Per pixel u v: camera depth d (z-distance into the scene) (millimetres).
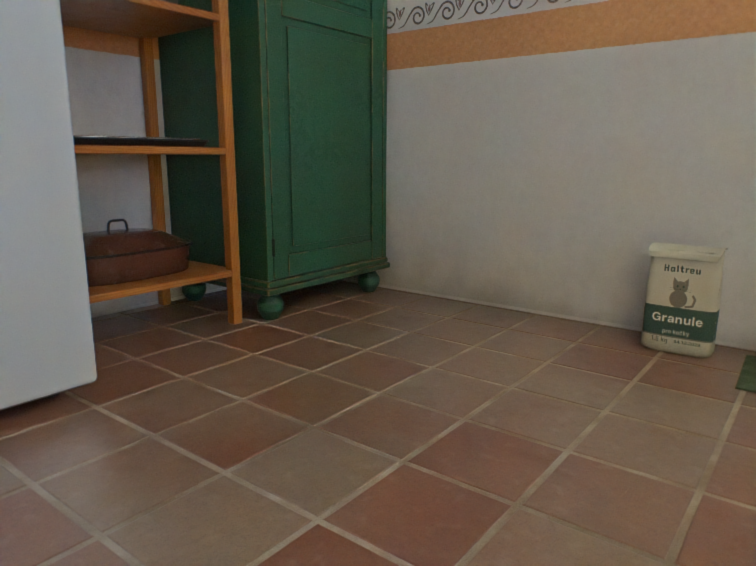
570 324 1724
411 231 2087
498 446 994
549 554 724
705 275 1394
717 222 1503
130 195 1822
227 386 1248
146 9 1416
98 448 981
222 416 1104
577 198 1711
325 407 1146
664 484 881
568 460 949
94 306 1777
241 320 1721
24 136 1002
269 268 1686
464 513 807
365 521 788
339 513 805
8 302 1016
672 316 1453
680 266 1426
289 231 1739
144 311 1853
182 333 1625
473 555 724
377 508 817
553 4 1664
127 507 817
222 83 1568
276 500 838
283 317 1791
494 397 1201
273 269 1703
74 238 1090
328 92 1787
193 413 1117
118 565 702
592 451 979
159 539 749
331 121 1813
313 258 1824
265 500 835
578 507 821
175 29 1638
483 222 1908
